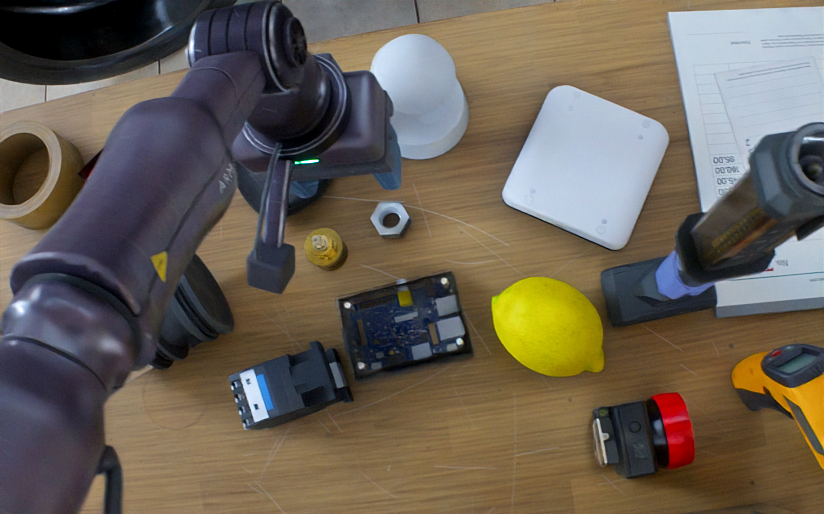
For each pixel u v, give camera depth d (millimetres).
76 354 225
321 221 707
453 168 702
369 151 471
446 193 698
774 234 393
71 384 219
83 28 1674
